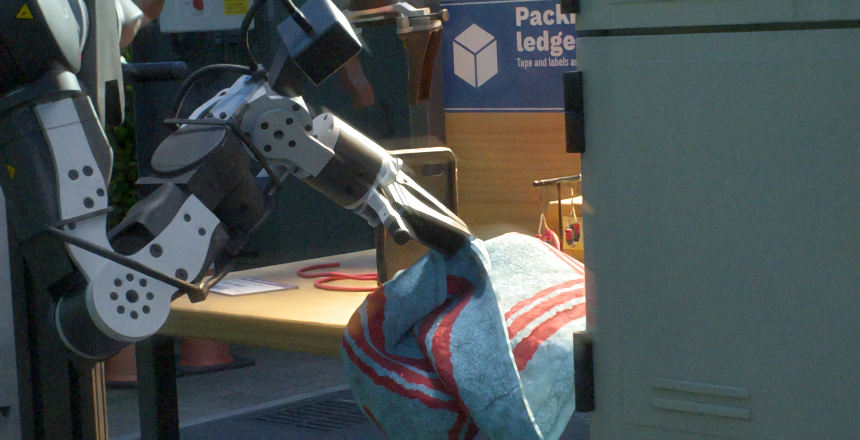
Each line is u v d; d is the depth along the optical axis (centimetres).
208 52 716.2
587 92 131.7
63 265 130.0
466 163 220.1
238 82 144.9
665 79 126.9
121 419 578.5
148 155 702.0
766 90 121.5
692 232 126.6
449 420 146.7
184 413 583.6
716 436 127.1
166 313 131.6
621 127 129.8
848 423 119.8
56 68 133.1
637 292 130.3
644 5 127.6
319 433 546.6
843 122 117.8
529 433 140.2
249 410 583.9
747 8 122.0
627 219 130.3
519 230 215.6
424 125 219.9
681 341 128.2
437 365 146.6
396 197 148.2
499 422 142.0
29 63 131.9
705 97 124.8
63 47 132.5
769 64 121.1
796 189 120.7
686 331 127.8
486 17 215.7
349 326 149.7
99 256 130.6
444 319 150.8
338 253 721.9
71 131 132.3
